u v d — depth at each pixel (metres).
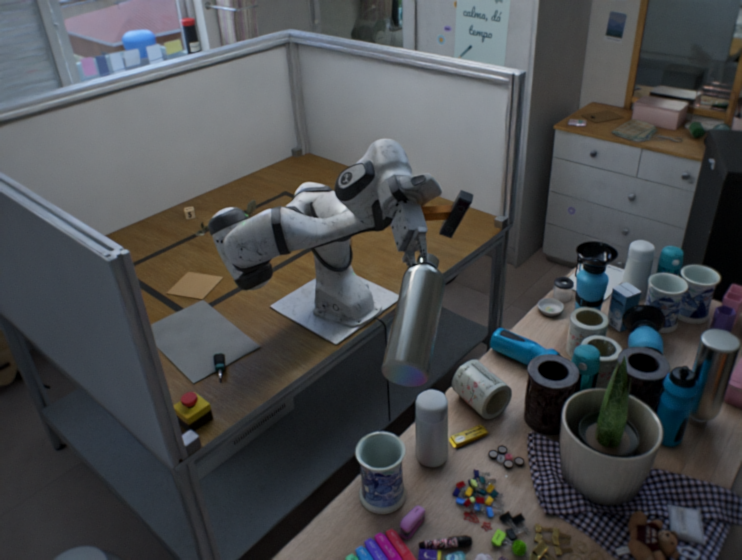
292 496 2.081
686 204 2.954
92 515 2.322
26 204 1.430
